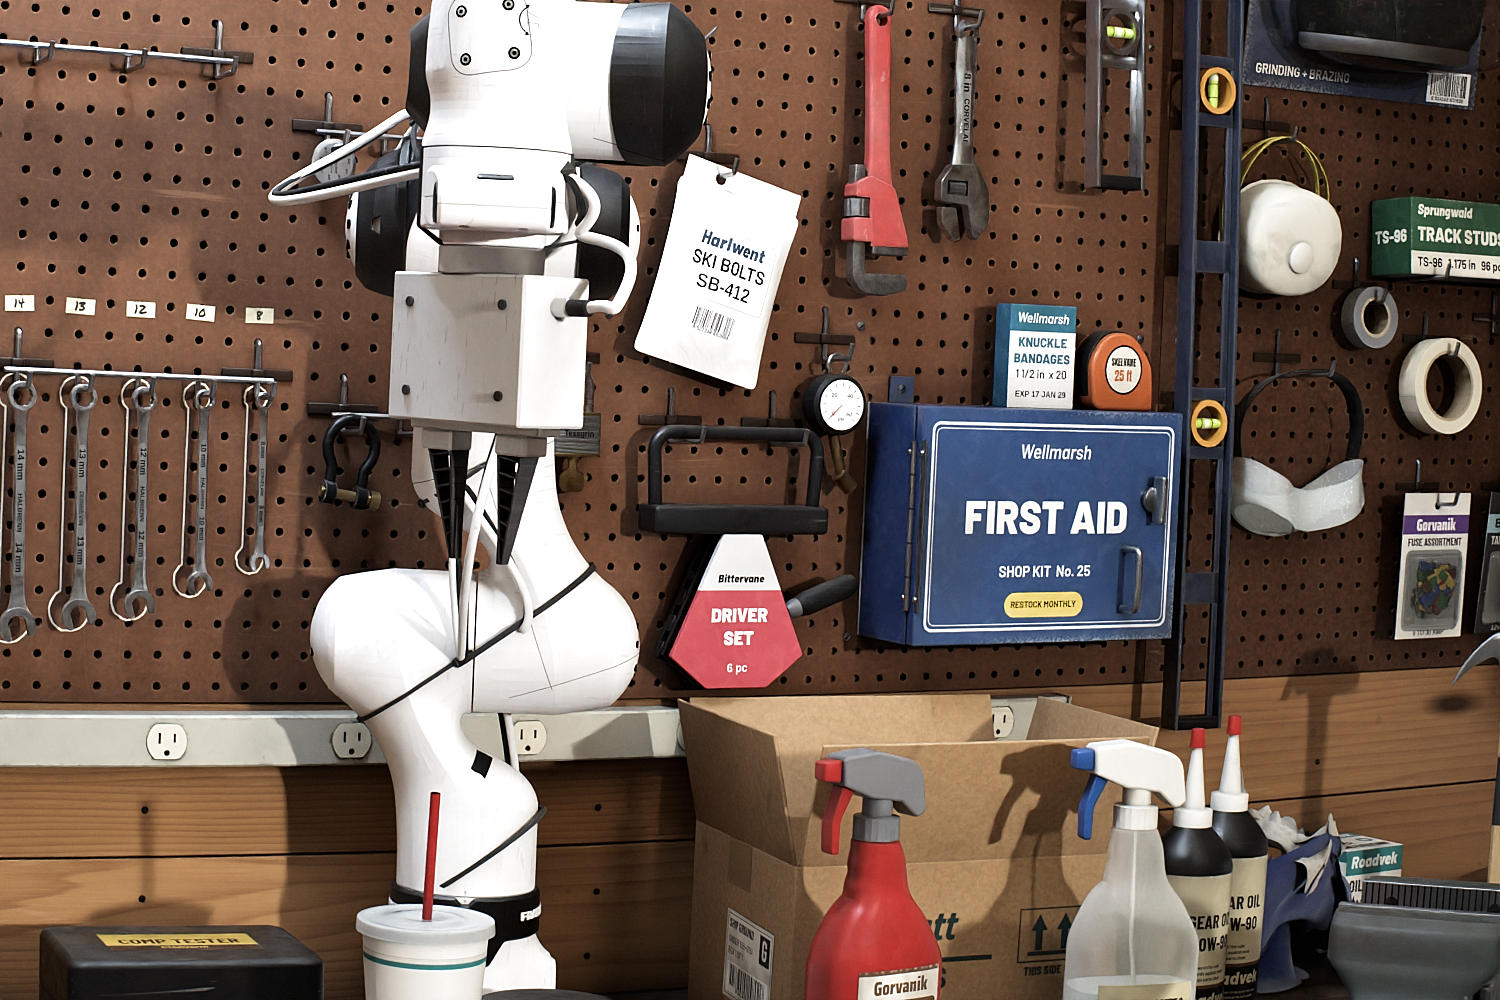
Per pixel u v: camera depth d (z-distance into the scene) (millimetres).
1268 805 2552
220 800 2246
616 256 2073
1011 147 2610
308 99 2291
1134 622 2553
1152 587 2563
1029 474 2500
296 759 2247
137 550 2193
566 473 2371
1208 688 2647
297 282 2285
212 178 2252
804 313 2505
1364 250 2813
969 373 2585
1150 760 2133
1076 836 2240
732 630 2409
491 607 2137
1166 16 2698
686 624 2389
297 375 2283
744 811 2246
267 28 2276
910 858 2192
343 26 2306
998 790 2199
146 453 2199
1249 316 2741
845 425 2479
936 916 2200
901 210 2553
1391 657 2827
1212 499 2717
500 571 2141
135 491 2217
